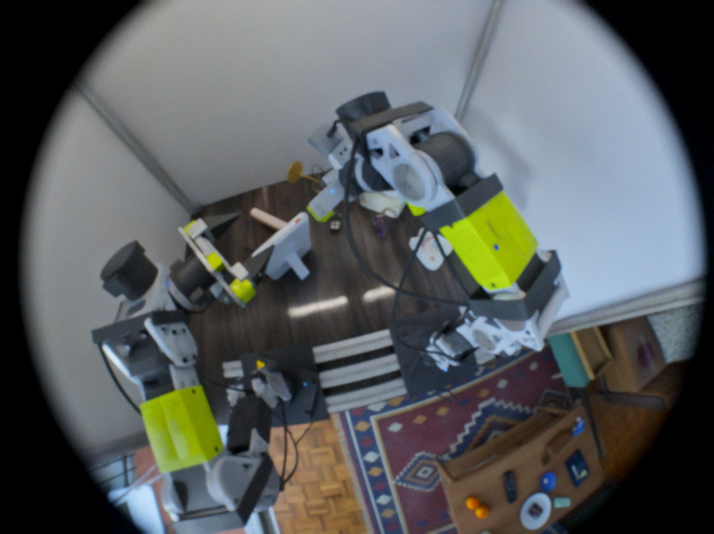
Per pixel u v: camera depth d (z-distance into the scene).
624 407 1.124
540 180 0.466
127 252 0.169
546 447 0.777
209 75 0.379
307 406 0.470
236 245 0.701
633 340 0.987
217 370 0.538
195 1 0.235
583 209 0.363
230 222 0.317
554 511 0.626
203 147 0.556
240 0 0.263
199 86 0.392
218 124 0.511
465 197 0.164
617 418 1.095
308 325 0.604
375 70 0.499
